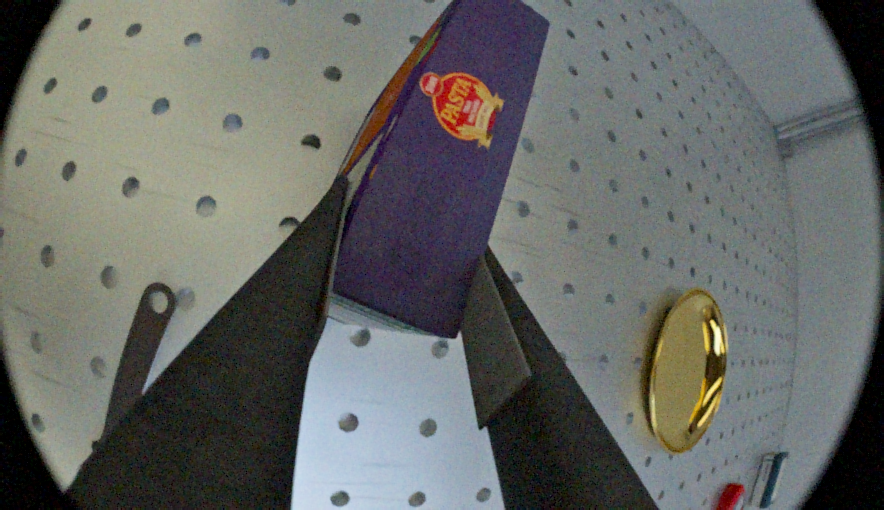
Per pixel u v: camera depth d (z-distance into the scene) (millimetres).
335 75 248
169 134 188
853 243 512
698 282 391
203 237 192
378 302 98
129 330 159
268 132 215
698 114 463
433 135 111
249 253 203
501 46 128
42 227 143
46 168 146
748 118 603
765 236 543
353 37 248
